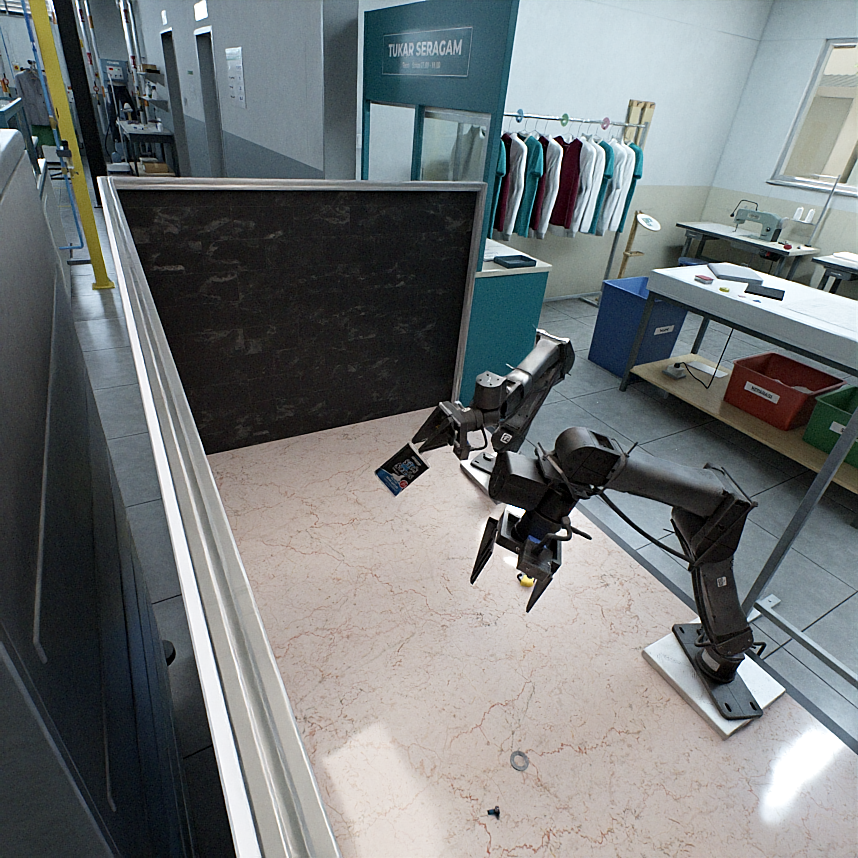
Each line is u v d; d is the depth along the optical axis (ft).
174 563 6.839
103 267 15.040
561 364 4.538
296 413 5.022
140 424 9.480
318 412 5.141
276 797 0.528
